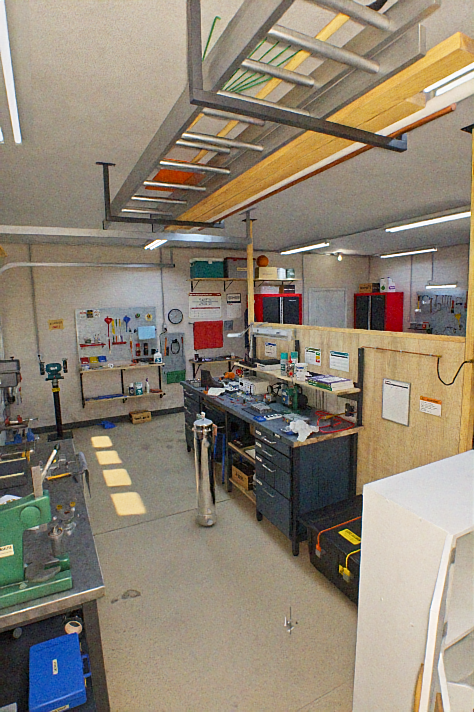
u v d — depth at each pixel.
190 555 2.771
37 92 1.531
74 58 1.324
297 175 1.753
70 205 3.341
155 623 2.155
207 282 6.496
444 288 6.602
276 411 3.256
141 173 1.722
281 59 1.377
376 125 1.232
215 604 2.295
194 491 3.745
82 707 1.498
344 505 2.718
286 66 1.151
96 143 2.072
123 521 3.232
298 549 2.732
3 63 1.195
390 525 1.162
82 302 5.630
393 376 2.575
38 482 1.221
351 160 2.435
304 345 3.449
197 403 4.229
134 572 2.593
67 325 5.570
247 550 2.815
